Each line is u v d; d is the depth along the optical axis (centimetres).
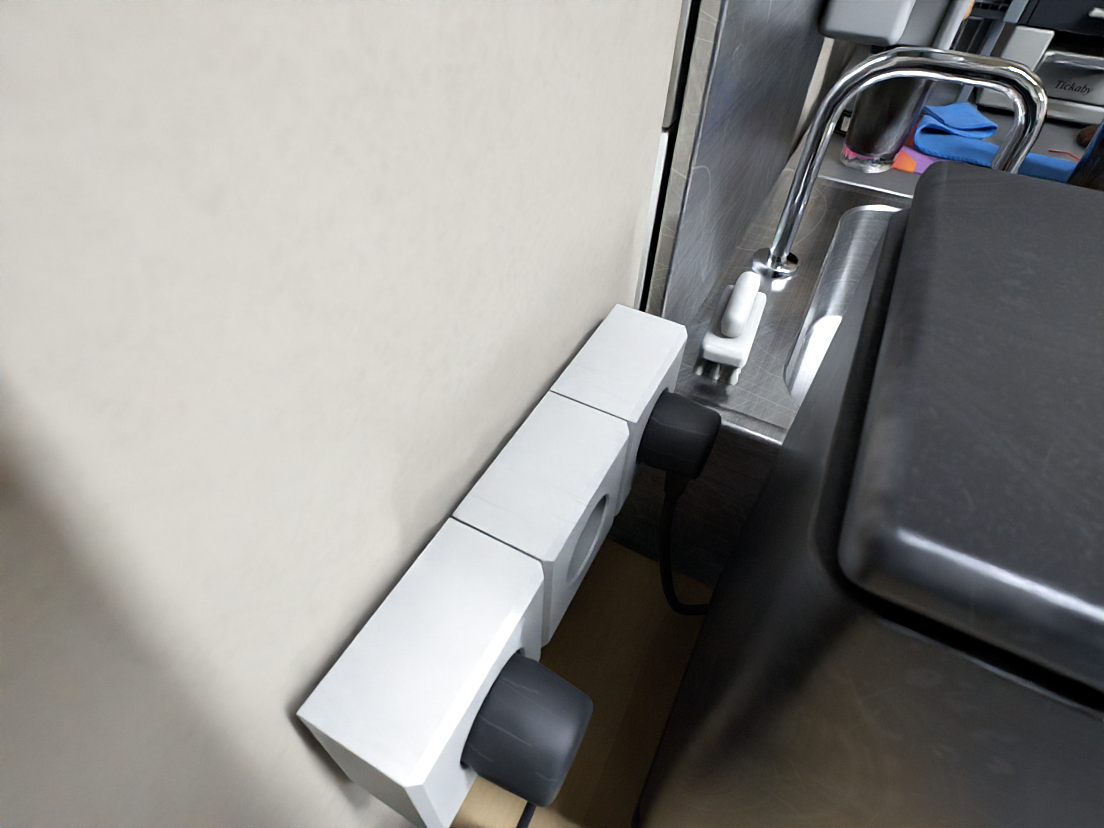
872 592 11.0
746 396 40.4
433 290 15.9
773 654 14.4
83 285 8.2
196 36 8.4
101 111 7.7
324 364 13.1
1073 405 12.6
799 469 19.0
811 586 12.4
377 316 14.2
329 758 20.6
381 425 16.0
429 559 19.5
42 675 9.8
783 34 37.4
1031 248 17.2
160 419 10.0
